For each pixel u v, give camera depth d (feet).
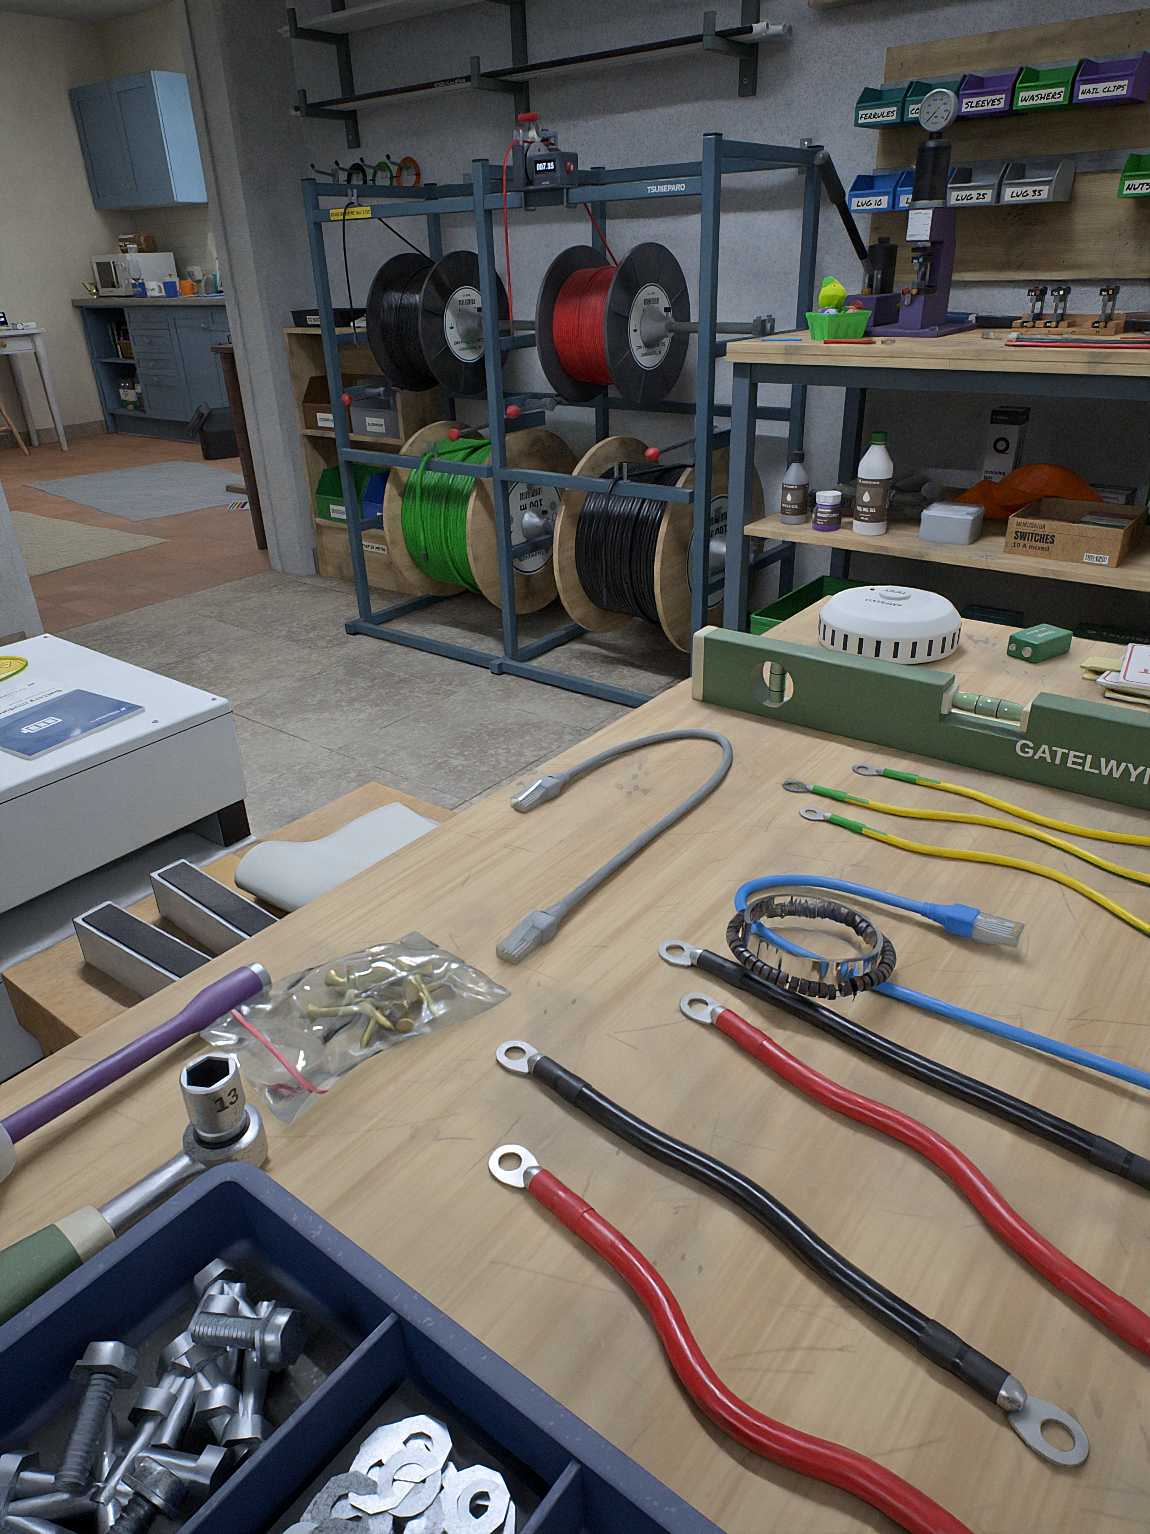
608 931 1.561
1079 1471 0.856
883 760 2.047
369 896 1.668
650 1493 0.750
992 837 1.769
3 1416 0.888
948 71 7.114
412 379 9.963
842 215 6.408
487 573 9.449
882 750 2.088
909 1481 0.853
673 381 8.742
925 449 8.258
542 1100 1.252
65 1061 1.342
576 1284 1.027
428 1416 0.864
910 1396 0.916
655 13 8.259
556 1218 1.098
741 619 7.499
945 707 1.990
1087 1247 1.045
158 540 14.586
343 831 4.012
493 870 1.727
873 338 6.549
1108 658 2.391
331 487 12.292
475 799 7.289
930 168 6.167
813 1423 0.898
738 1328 0.979
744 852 1.752
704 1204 1.108
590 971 1.475
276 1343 0.877
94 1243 1.028
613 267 8.348
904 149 7.469
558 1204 1.082
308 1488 0.822
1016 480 7.101
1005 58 6.883
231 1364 0.919
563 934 1.557
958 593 8.542
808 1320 0.984
